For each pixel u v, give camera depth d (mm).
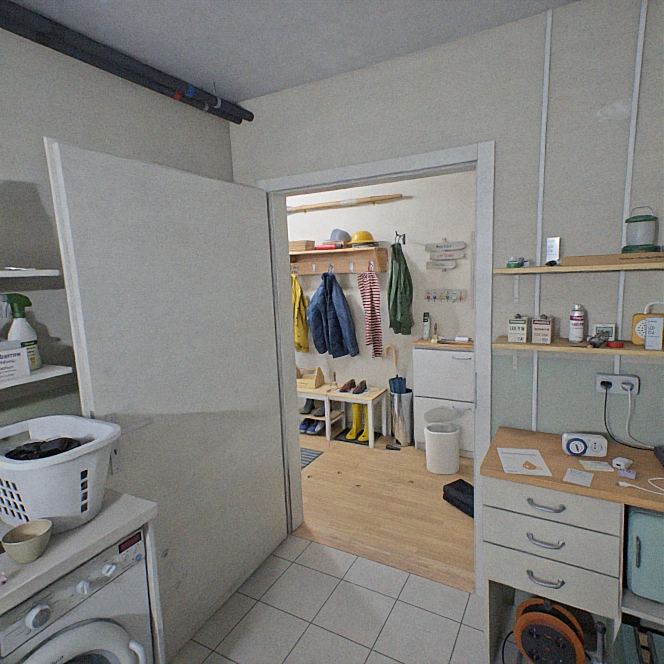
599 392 1765
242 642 1928
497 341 1758
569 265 1565
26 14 1414
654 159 1580
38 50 1604
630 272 1659
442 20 1682
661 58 1536
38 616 1093
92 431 1396
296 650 1875
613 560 1432
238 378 2171
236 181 2478
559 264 1586
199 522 1966
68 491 1202
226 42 1771
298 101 2216
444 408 3342
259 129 2352
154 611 1407
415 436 3747
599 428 1785
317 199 4133
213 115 2337
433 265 3668
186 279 1849
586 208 1695
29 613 1091
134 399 1641
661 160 1572
